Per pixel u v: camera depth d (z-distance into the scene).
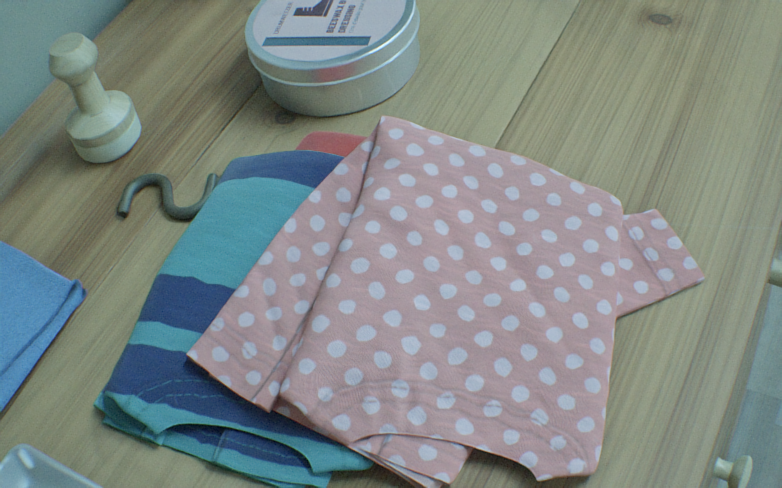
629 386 0.369
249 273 0.401
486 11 0.545
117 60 0.571
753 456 1.232
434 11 0.552
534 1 0.545
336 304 0.373
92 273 0.452
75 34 0.469
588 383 0.364
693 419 0.354
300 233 0.411
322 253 0.406
